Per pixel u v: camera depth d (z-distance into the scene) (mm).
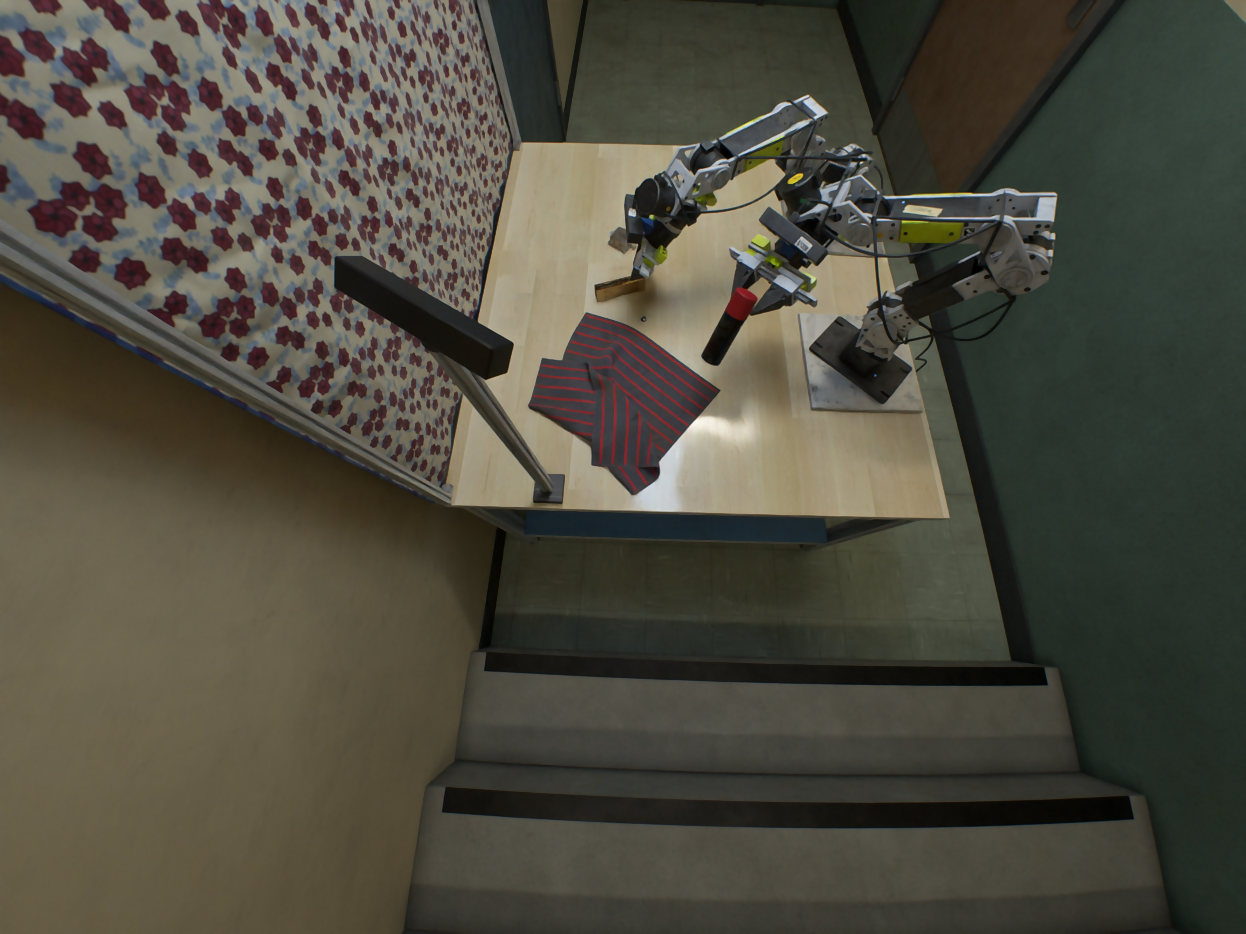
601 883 902
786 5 2852
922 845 923
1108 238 1110
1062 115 1238
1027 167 1372
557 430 916
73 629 332
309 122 486
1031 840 921
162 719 403
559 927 873
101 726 350
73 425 330
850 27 2645
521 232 1122
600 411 918
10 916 280
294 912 569
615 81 2500
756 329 1012
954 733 1152
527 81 1573
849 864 912
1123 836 917
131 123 303
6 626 290
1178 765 888
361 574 724
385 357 665
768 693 1193
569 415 913
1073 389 1211
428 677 977
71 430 329
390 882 820
